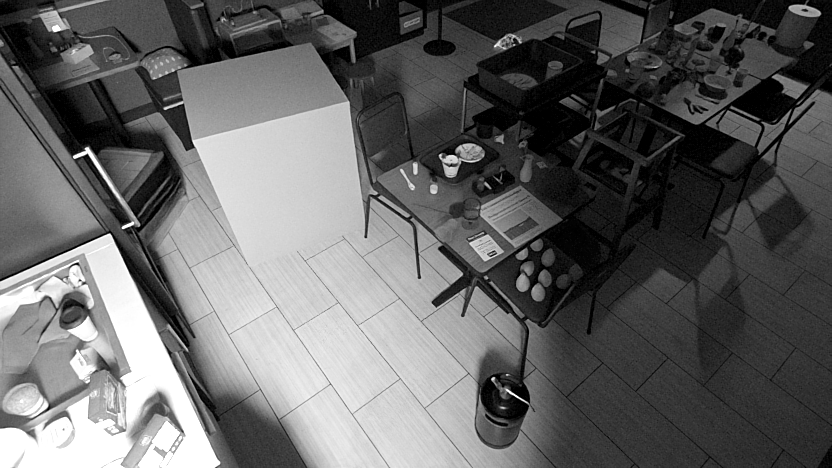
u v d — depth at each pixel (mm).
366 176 3465
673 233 3069
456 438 2207
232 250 2992
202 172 3507
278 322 2635
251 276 2853
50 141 1538
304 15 4018
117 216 2461
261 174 2491
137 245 2509
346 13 4218
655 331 2583
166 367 1435
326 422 2260
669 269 2870
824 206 3229
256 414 2288
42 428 1312
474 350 2512
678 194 3317
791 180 3410
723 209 3215
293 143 2448
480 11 5365
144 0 3526
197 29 3226
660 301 2714
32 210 1622
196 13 3163
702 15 3551
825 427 2228
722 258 2926
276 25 3794
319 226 2927
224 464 1695
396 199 2225
